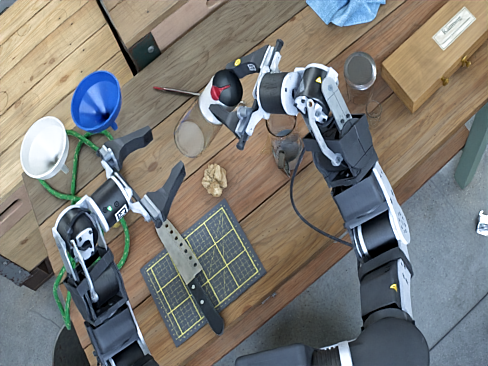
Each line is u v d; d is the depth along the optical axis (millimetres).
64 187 1304
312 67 796
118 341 851
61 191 1302
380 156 1173
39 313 2075
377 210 818
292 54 1302
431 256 1858
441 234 1877
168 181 867
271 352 652
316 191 1175
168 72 1355
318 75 786
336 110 778
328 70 787
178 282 1164
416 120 1184
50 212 1289
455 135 1755
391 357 643
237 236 1173
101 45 1735
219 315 1106
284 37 1323
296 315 1886
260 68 885
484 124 1524
